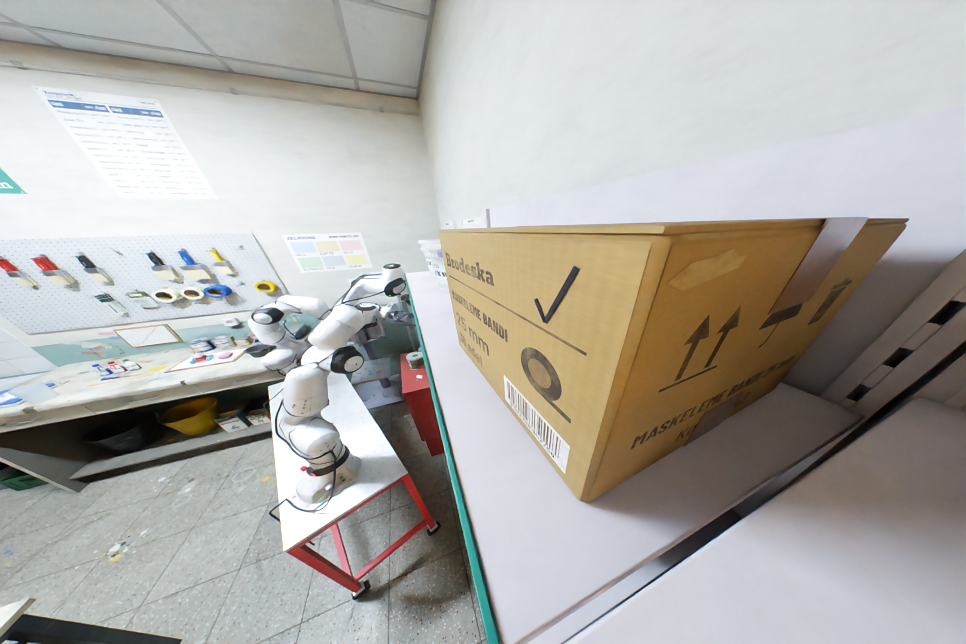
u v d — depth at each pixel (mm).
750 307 104
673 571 94
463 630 972
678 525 134
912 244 176
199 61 1229
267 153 1514
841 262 130
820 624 80
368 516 1368
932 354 172
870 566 93
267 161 1531
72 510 1438
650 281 67
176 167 1411
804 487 121
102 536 1310
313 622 1002
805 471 279
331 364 766
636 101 358
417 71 1353
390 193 1844
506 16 578
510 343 169
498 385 226
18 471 1568
